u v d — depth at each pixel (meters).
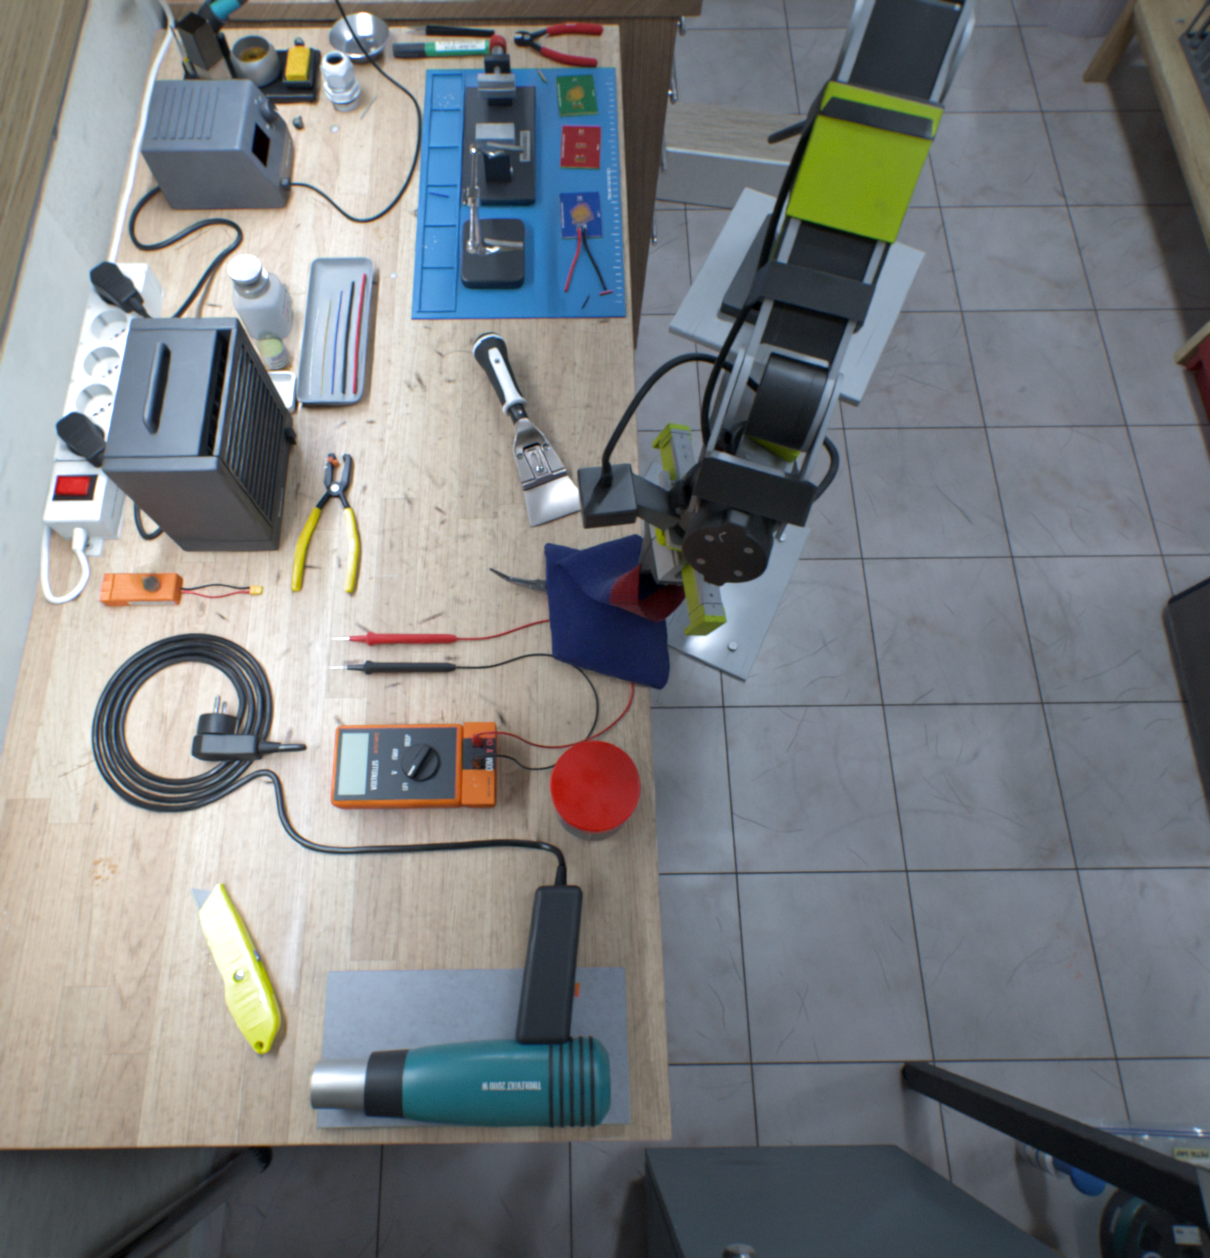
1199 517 1.688
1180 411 1.770
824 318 0.519
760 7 2.171
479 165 0.997
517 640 0.815
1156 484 1.712
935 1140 1.325
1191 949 1.419
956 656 1.590
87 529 0.826
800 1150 1.221
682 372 1.800
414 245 0.975
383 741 0.747
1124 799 1.502
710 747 1.531
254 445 0.775
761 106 2.056
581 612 0.803
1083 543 1.668
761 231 0.930
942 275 1.887
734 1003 1.390
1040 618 1.615
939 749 1.531
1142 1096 1.346
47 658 0.808
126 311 0.880
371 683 0.800
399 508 0.862
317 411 0.900
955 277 1.885
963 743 1.535
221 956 0.702
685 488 0.643
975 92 2.073
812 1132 1.328
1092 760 1.525
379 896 0.736
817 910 1.438
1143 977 1.405
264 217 0.988
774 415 0.532
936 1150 1.321
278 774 0.771
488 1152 1.318
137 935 0.725
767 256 0.543
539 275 0.957
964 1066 1.360
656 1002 0.709
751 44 2.127
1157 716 1.552
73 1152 0.917
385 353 0.925
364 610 0.825
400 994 0.699
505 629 0.819
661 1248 1.029
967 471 1.721
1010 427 1.756
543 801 0.764
